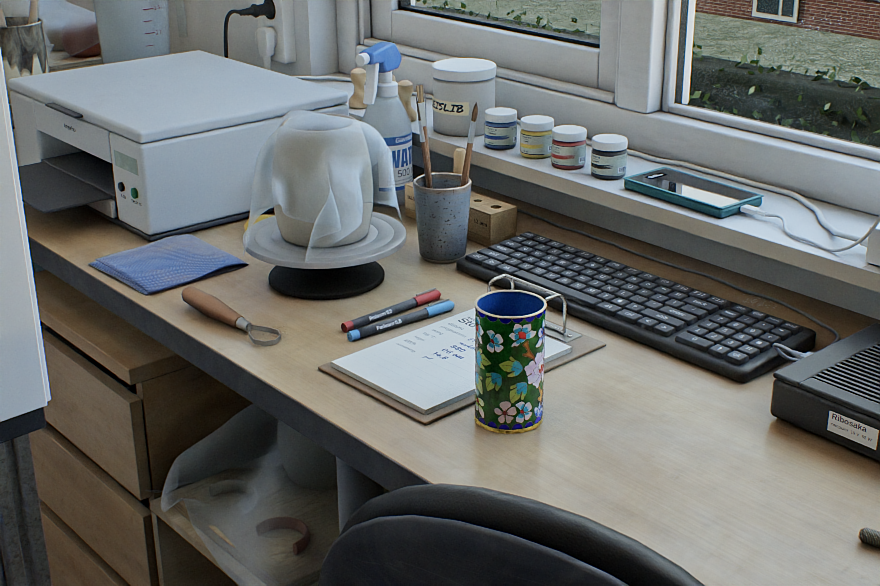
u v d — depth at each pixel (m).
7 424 0.891
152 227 1.640
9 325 0.864
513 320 1.110
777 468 1.093
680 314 1.359
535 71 1.841
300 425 1.225
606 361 1.300
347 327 1.369
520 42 1.850
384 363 1.276
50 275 1.917
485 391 1.149
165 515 1.648
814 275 1.450
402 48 2.037
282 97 1.759
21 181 1.765
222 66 1.960
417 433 1.157
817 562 0.960
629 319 1.358
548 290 1.333
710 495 1.052
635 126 1.677
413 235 1.671
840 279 1.300
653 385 1.247
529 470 1.093
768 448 1.126
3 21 1.970
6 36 1.974
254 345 1.343
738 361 1.257
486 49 1.912
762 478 1.077
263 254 1.435
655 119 1.647
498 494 0.822
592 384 1.250
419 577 0.835
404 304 1.423
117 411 1.659
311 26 2.120
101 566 1.883
